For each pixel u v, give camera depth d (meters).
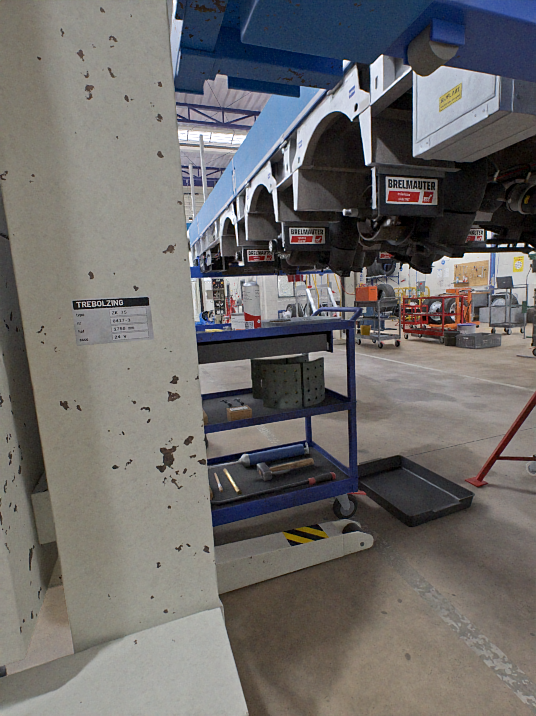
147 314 0.522
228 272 7.518
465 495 1.806
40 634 1.208
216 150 17.643
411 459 2.314
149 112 0.492
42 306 0.479
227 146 17.784
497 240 2.761
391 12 0.683
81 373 0.504
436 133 1.496
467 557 1.443
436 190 2.099
